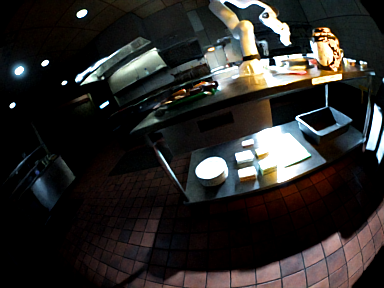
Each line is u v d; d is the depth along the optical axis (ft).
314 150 2.532
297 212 2.280
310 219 1.924
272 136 3.787
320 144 2.514
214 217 3.243
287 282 1.002
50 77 5.424
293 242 1.735
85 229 3.883
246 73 2.762
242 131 1.903
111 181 6.922
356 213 1.048
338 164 2.466
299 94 7.644
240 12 6.891
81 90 12.571
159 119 1.949
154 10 5.710
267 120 1.775
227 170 3.388
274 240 2.027
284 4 5.453
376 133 1.103
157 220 3.733
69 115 15.418
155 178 5.798
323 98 5.825
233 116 1.806
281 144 3.265
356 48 2.261
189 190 3.269
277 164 2.581
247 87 1.786
